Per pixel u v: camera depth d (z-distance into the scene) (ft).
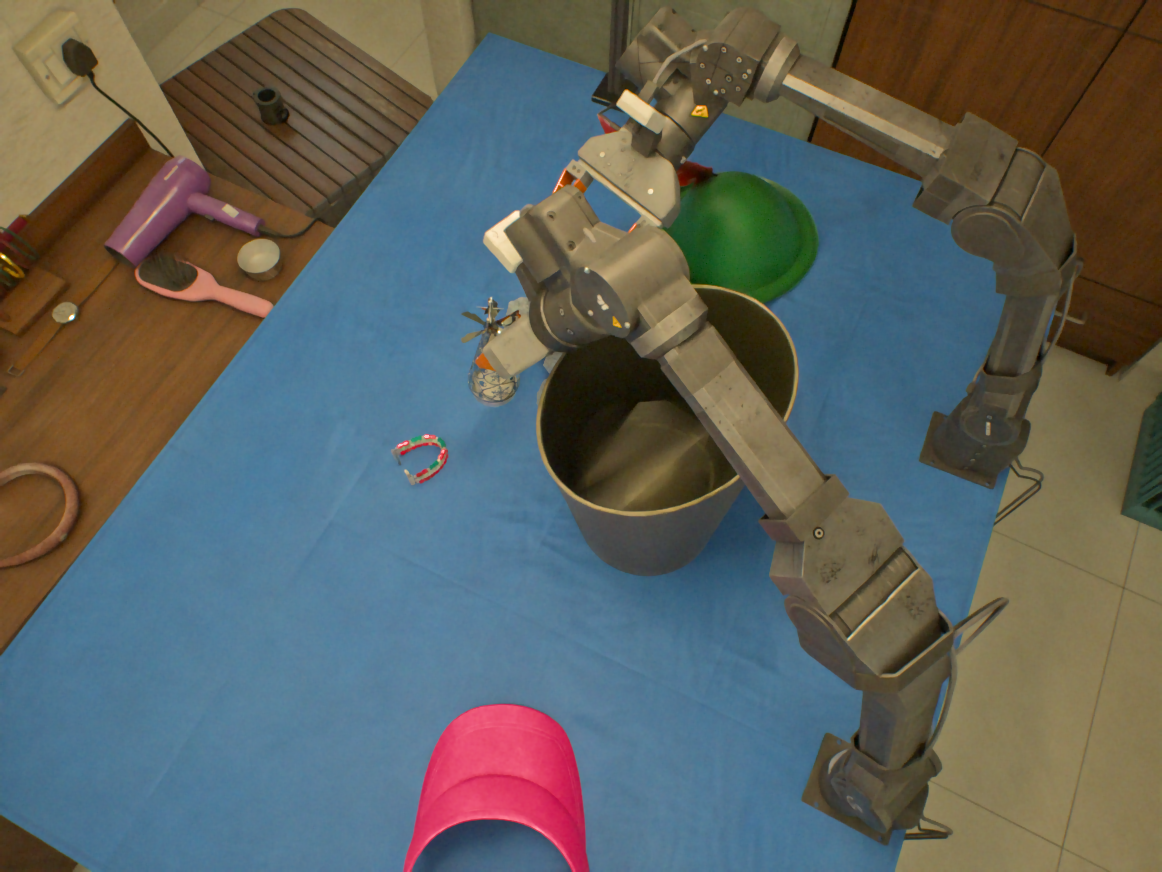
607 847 2.837
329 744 2.976
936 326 3.766
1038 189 2.385
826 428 3.538
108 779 2.921
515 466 3.453
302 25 6.881
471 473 3.438
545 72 4.457
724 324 2.770
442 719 3.015
